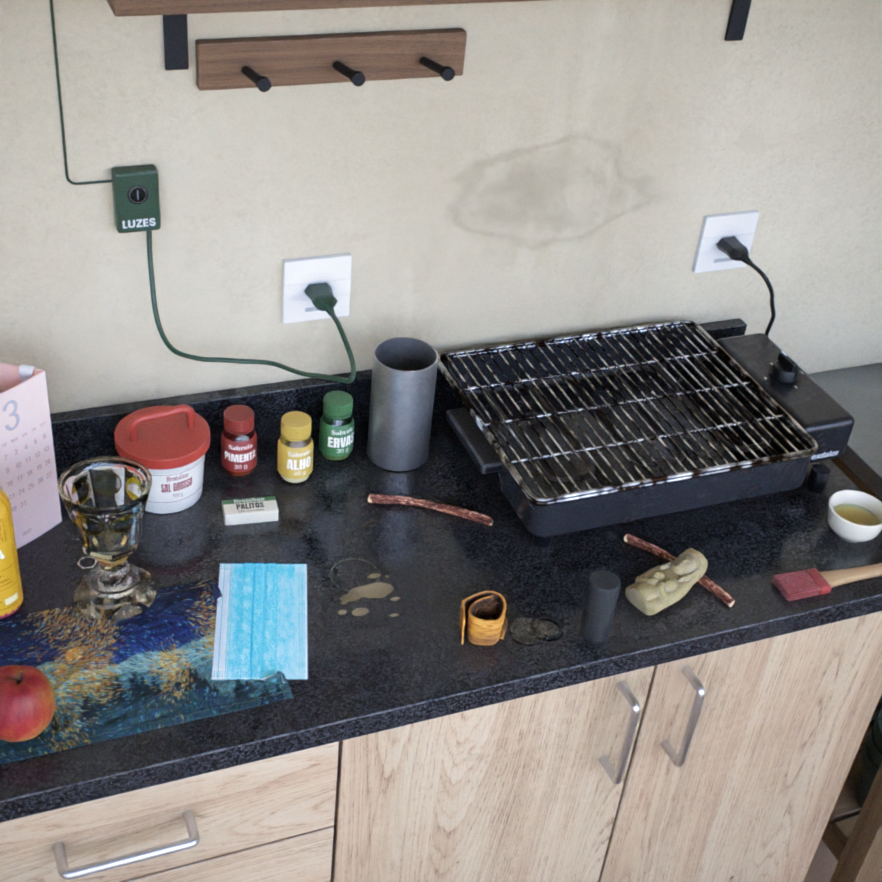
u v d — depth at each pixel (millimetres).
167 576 1432
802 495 1654
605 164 1624
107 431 1559
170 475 1478
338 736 1298
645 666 1421
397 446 1595
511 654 1381
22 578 1409
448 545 1515
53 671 1304
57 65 1302
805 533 1591
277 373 1627
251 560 1465
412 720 1326
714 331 1836
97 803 1262
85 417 1537
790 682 1598
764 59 1620
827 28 1628
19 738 1206
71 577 1417
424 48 1423
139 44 1323
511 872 1617
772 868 1874
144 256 1465
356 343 1645
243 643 1354
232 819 1353
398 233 1571
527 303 1709
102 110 1349
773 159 1720
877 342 2010
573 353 1740
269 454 1626
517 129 1547
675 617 1450
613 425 1570
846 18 1629
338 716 1291
